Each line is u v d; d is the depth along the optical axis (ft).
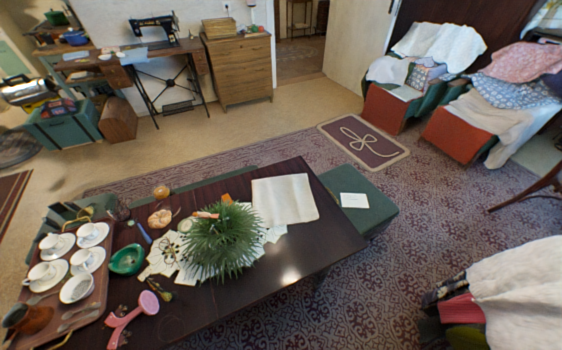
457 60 6.777
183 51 6.589
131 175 6.421
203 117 8.581
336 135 7.586
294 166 3.817
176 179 6.259
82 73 7.606
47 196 5.911
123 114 7.338
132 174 6.449
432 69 6.367
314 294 4.140
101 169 6.614
